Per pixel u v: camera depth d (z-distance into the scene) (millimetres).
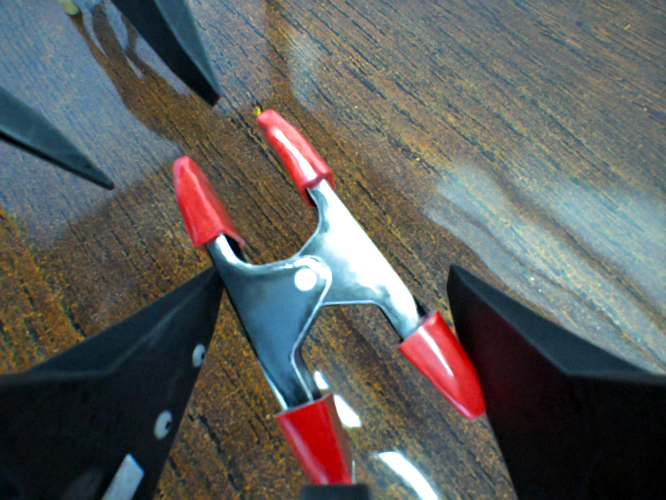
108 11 323
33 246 241
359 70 306
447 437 207
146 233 247
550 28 332
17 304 227
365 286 113
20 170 262
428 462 202
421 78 305
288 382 109
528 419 84
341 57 311
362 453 203
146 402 86
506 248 251
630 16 341
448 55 315
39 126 81
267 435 205
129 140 274
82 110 283
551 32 330
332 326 228
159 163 267
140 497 86
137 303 230
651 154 283
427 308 234
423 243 250
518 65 314
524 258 248
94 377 69
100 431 72
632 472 58
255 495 194
